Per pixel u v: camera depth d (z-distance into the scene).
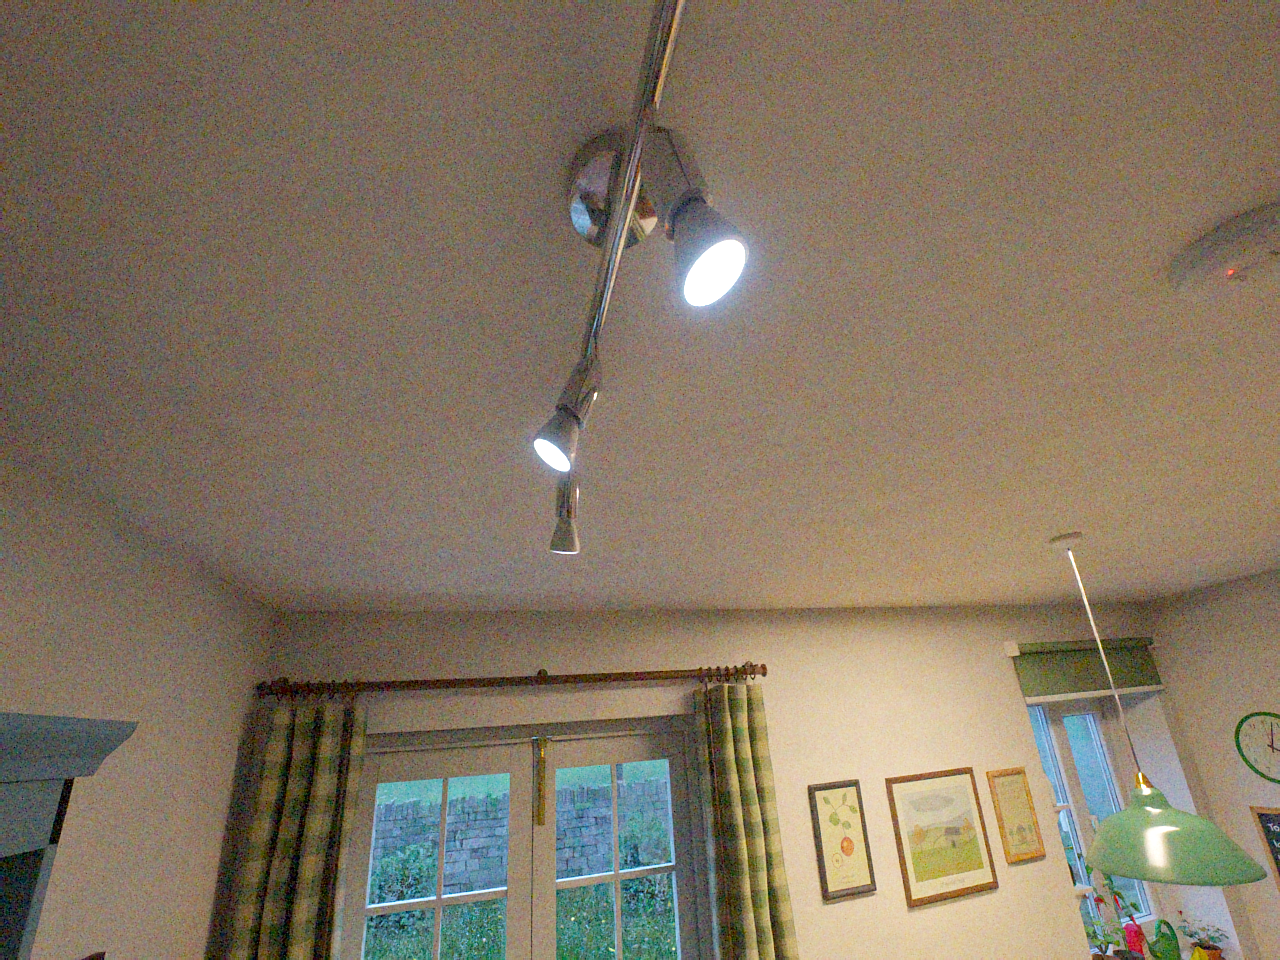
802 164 0.468
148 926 1.130
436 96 0.398
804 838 1.998
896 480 1.120
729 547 1.459
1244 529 1.700
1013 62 0.402
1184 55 0.402
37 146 0.405
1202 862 1.189
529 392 0.748
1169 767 2.684
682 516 1.223
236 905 1.396
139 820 1.096
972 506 1.300
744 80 0.403
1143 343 0.739
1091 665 2.649
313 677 1.731
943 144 0.459
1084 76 0.413
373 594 1.651
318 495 0.997
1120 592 2.600
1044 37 0.387
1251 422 0.990
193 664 1.285
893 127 0.443
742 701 1.950
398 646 1.834
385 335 0.625
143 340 0.602
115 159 0.419
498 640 1.933
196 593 1.290
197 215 0.469
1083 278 0.616
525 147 0.438
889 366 0.750
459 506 1.087
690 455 0.953
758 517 1.263
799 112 0.427
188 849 1.279
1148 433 1.001
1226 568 2.272
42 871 0.627
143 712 1.103
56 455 0.808
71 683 0.909
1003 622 2.621
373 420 0.784
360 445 0.845
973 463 1.070
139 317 0.571
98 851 0.980
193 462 0.856
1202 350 0.764
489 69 0.385
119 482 0.900
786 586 1.929
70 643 0.905
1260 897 2.405
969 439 0.972
